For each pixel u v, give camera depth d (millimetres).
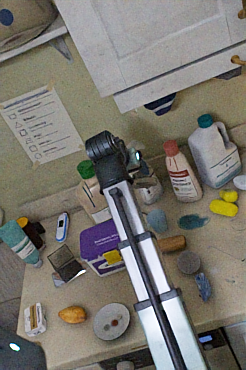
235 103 1411
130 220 879
